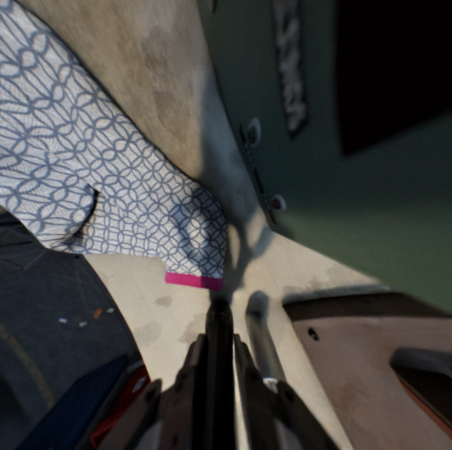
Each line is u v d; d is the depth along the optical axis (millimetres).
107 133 111
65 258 1273
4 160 121
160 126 118
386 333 113
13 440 1634
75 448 1069
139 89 115
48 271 1312
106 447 58
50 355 1480
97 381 1334
